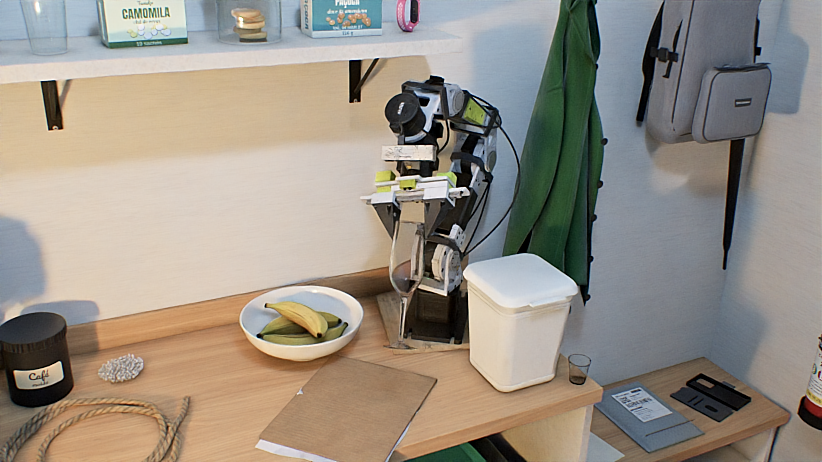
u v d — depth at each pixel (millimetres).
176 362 1517
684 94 1805
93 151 1421
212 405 1394
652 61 1900
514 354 1411
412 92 1356
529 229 1766
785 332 2183
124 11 1234
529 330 1402
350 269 1753
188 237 1559
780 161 2114
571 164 1706
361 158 1664
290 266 1684
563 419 1579
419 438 1325
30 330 1361
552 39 1668
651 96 1870
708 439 2061
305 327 1531
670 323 2310
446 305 1615
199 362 1519
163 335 1598
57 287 1482
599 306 2151
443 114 1398
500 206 1874
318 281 1713
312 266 1708
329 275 1735
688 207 2162
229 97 1493
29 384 1355
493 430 1385
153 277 1558
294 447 1288
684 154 2081
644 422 2075
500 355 1416
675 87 1804
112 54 1204
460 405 1413
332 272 1736
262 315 1596
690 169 2111
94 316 1534
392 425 1348
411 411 1385
